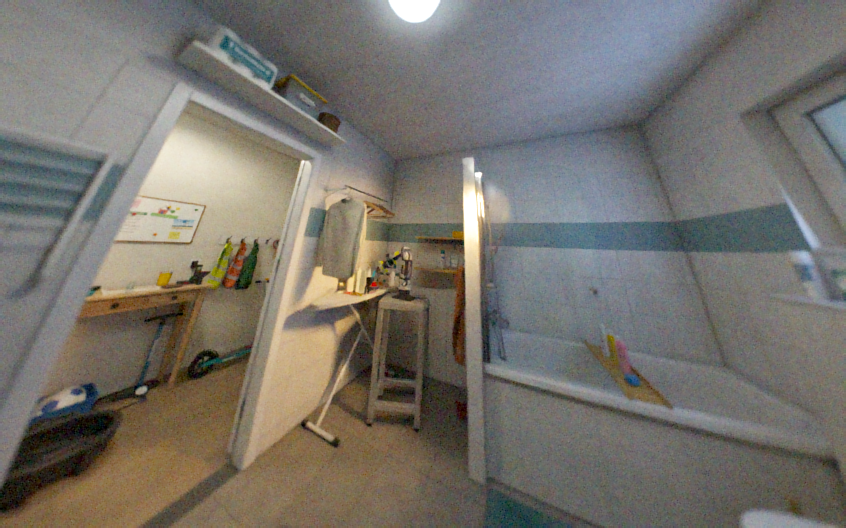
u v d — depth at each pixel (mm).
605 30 1119
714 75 1211
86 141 737
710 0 953
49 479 884
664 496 846
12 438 555
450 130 2180
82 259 703
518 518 906
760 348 1079
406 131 2236
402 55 1332
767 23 941
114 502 867
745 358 1158
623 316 1549
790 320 824
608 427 980
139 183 842
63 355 1328
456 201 2425
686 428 884
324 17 1119
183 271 1920
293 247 1454
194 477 1002
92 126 752
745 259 1129
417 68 1427
